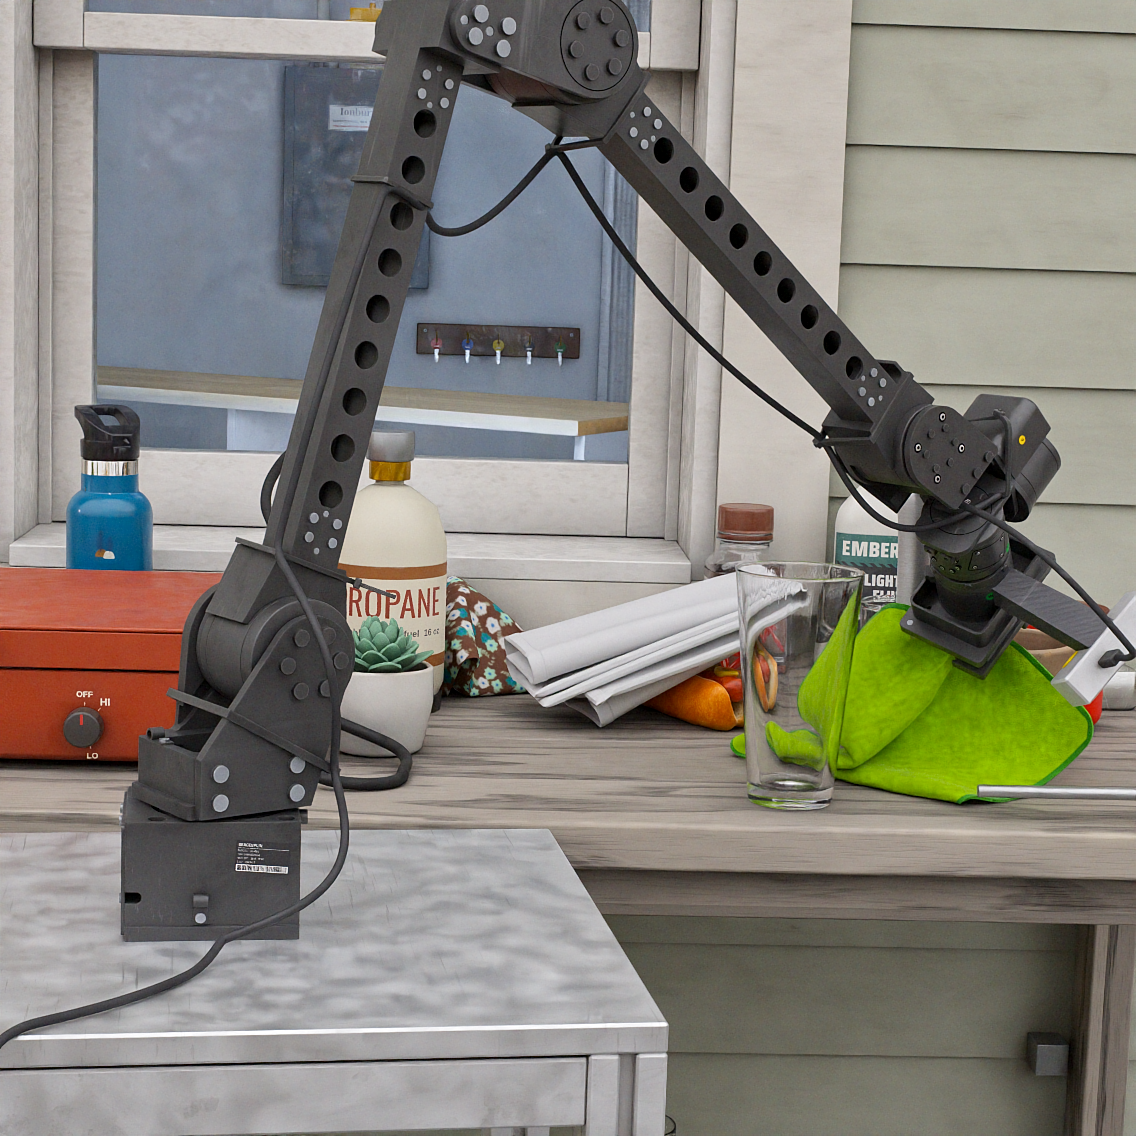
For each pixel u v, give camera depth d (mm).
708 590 2045
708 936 2239
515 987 1257
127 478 2045
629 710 1970
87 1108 1170
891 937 2247
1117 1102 2199
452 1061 1197
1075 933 2254
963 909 1707
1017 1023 2265
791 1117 2269
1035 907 1709
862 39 2134
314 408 1326
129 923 1314
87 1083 1168
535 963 1299
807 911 1703
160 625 1749
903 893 1704
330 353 1327
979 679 1816
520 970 1286
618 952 1324
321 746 1345
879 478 1651
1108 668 1660
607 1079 1208
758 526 2098
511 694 2098
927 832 1665
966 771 1787
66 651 1736
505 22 1353
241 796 1317
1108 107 2149
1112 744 1970
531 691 1961
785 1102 2267
